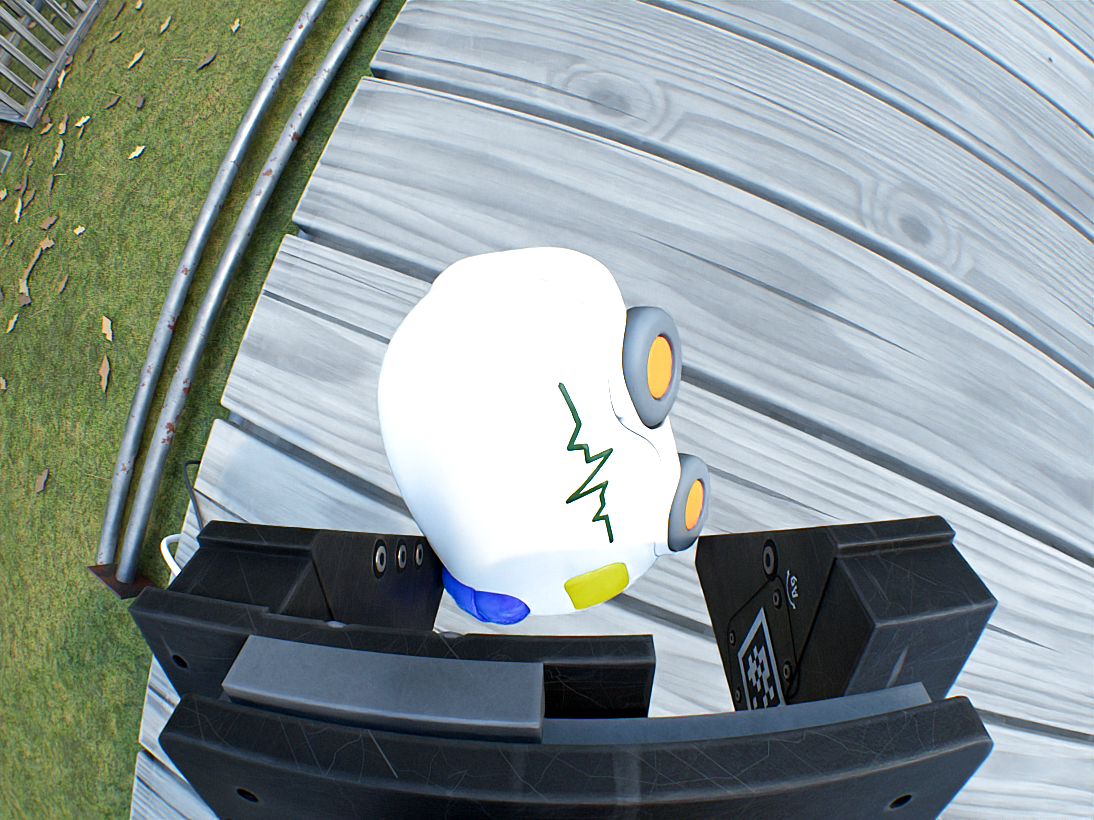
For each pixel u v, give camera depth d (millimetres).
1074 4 357
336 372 341
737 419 321
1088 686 268
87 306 973
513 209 348
